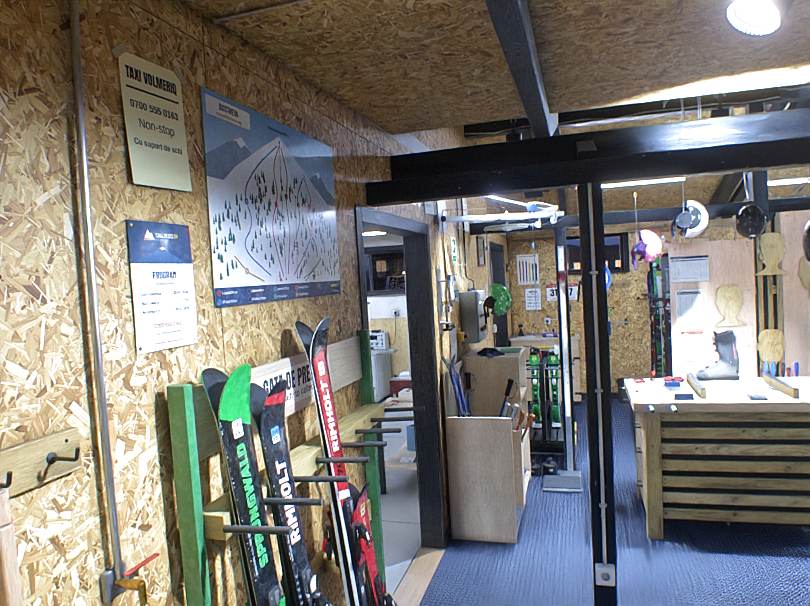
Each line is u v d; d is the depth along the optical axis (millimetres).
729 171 2225
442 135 4296
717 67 2226
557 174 2395
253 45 1741
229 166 1599
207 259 1494
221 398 1301
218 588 1466
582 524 3987
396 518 4290
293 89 2001
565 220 4950
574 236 7773
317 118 2183
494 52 1940
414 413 3769
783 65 2233
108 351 1161
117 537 1120
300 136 2029
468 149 2907
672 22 1755
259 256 1733
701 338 4659
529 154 2820
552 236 7709
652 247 4022
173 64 1390
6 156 959
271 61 1858
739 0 1071
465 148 2911
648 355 7513
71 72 1096
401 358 8526
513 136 3917
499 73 2167
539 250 7848
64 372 1056
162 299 1316
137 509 1213
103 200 1165
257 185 1738
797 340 4452
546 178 2409
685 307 4681
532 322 7933
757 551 3427
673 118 5032
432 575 3431
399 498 4680
